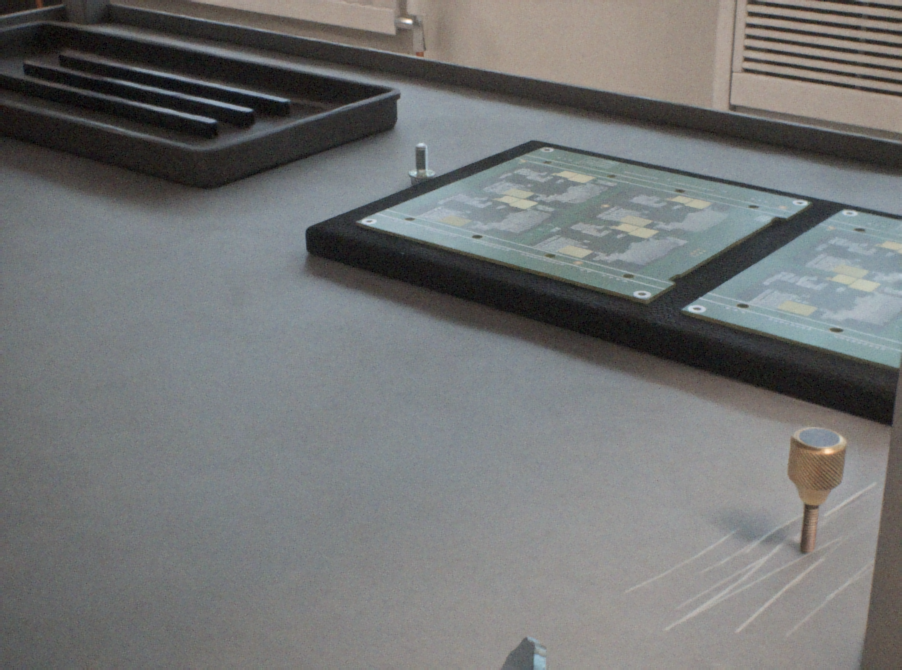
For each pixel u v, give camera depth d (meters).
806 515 0.368
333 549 0.376
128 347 0.494
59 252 0.581
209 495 0.402
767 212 0.579
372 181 0.664
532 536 0.381
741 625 0.344
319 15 2.639
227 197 0.644
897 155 0.677
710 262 0.533
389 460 0.419
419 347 0.493
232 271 0.560
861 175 0.668
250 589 0.359
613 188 0.609
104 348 0.494
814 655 0.333
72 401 0.456
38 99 0.794
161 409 0.451
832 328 0.473
